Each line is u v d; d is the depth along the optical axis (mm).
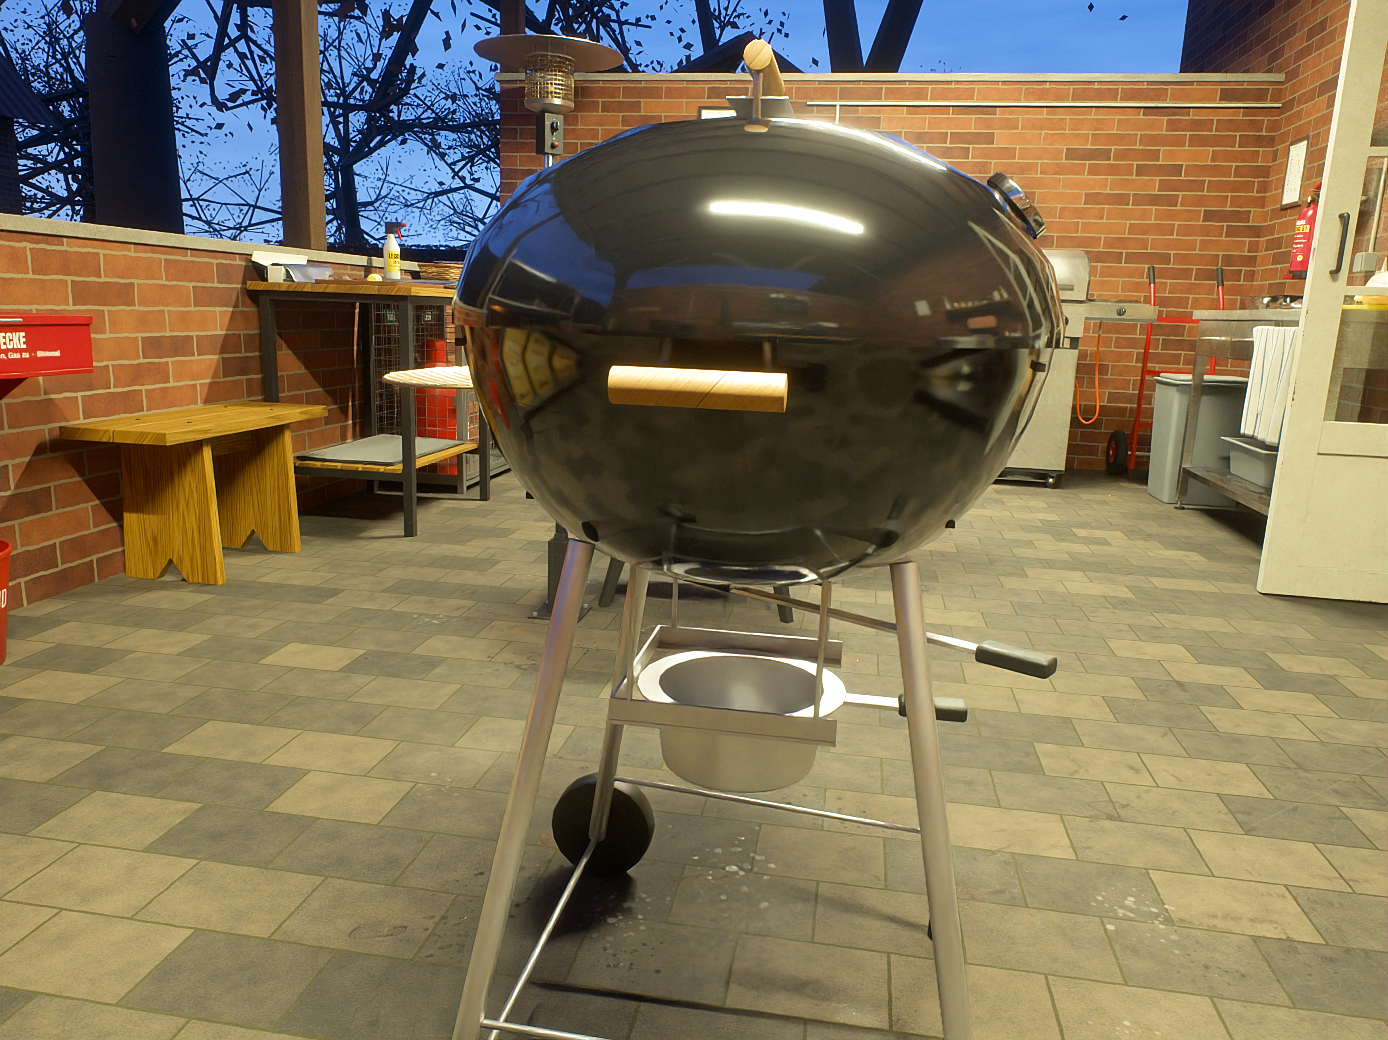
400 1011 1173
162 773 1727
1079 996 1244
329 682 2161
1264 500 3730
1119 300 4986
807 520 790
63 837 1515
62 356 2292
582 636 2523
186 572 2853
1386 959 1340
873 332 709
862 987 1245
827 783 1783
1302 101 4952
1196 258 5439
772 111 938
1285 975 1299
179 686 2108
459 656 2348
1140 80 5302
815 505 779
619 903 1401
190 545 2833
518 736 1928
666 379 667
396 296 3339
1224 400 4578
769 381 658
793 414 731
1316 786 1844
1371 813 1748
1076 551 3671
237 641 2393
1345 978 1298
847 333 705
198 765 1761
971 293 742
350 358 4152
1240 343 3907
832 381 722
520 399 815
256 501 3216
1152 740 2021
